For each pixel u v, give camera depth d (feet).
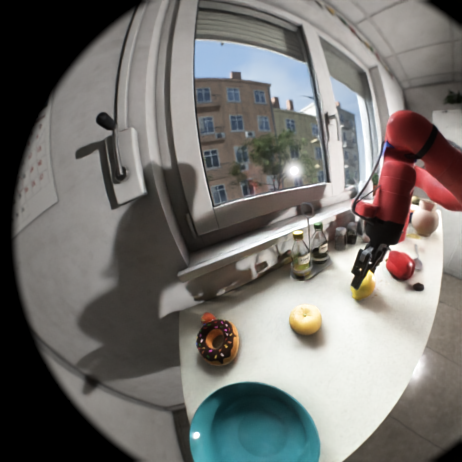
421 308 0.655
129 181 0.502
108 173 0.429
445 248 3.302
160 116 0.677
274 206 1.562
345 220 2.017
